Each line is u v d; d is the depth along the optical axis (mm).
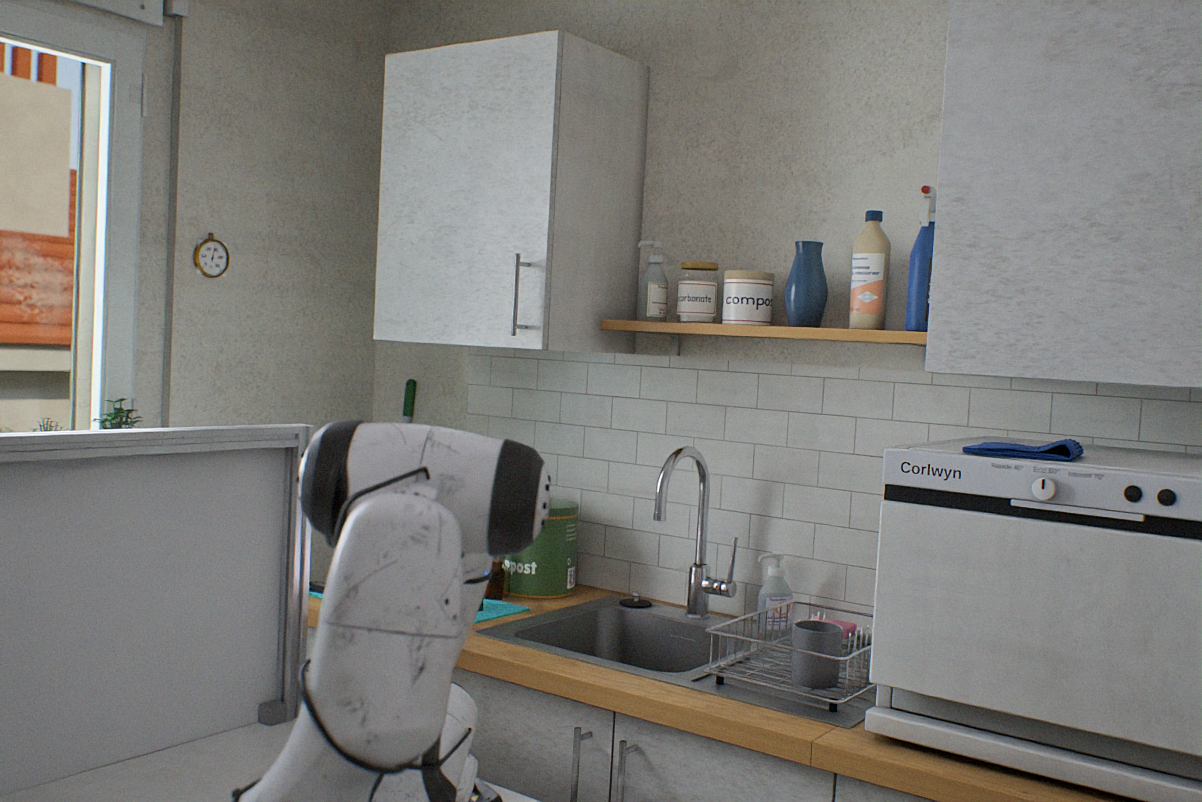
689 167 2511
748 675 2008
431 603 868
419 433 981
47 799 1798
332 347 2962
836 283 2314
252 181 2723
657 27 2555
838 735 1709
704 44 2486
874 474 2262
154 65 2493
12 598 1795
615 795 1910
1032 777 1577
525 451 987
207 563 2083
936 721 1660
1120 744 1527
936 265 1850
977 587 1596
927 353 1860
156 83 2500
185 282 2595
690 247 2512
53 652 1857
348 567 870
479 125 2413
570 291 2384
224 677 2132
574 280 2392
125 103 2395
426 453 963
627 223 2537
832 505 2314
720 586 2358
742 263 2438
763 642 1877
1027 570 1556
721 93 2463
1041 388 2076
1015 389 2103
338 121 2924
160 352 2556
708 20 2480
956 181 1830
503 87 2374
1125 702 1486
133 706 1982
